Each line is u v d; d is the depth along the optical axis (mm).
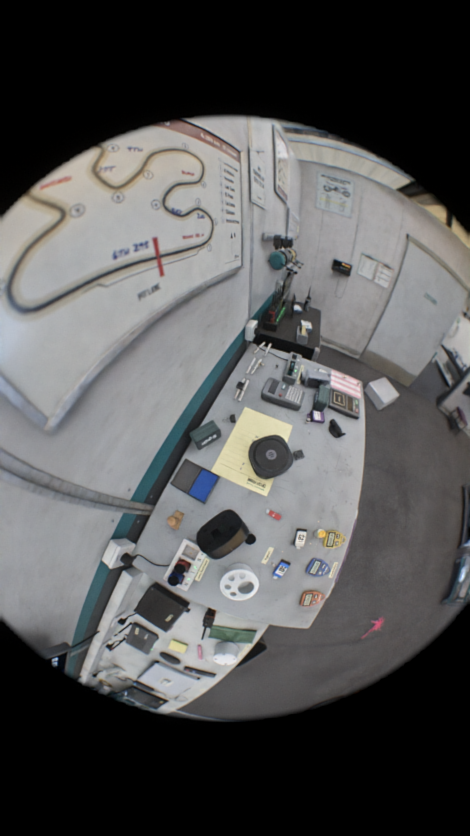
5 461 86
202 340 481
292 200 590
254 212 349
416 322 1168
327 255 1292
